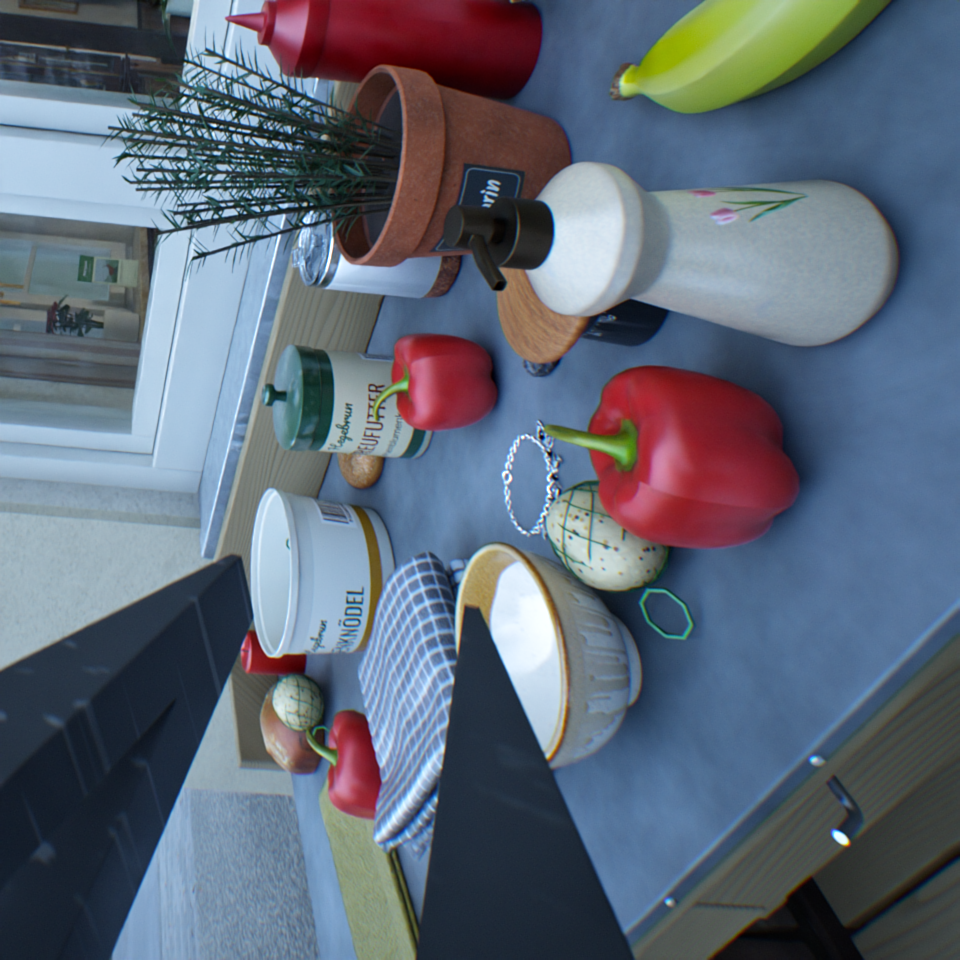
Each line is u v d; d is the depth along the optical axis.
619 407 0.394
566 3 0.581
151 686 0.089
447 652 0.544
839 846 0.469
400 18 0.601
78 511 1.237
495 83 0.624
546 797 0.064
